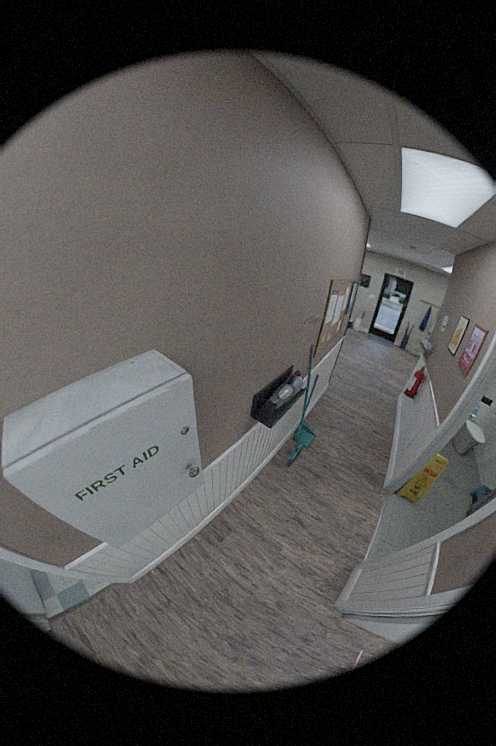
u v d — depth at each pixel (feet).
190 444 1.486
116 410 0.905
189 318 1.607
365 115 0.901
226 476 3.981
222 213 1.342
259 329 2.508
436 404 4.338
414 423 5.518
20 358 0.737
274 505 5.112
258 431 4.195
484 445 4.910
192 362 1.851
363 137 1.370
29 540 0.906
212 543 4.114
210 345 1.943
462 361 3.378
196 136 0.814
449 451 5.956
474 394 2.600
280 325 2.913
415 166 1.451
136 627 1.906
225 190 1.239
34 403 0.848
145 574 3.151
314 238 2.652
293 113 1.106
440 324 5.952
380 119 0.854
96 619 1.764
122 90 0.323
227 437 3.126
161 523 2.732
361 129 1.208
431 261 8.378
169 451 1.318
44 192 0.476
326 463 6.328
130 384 1.083
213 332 1.898
